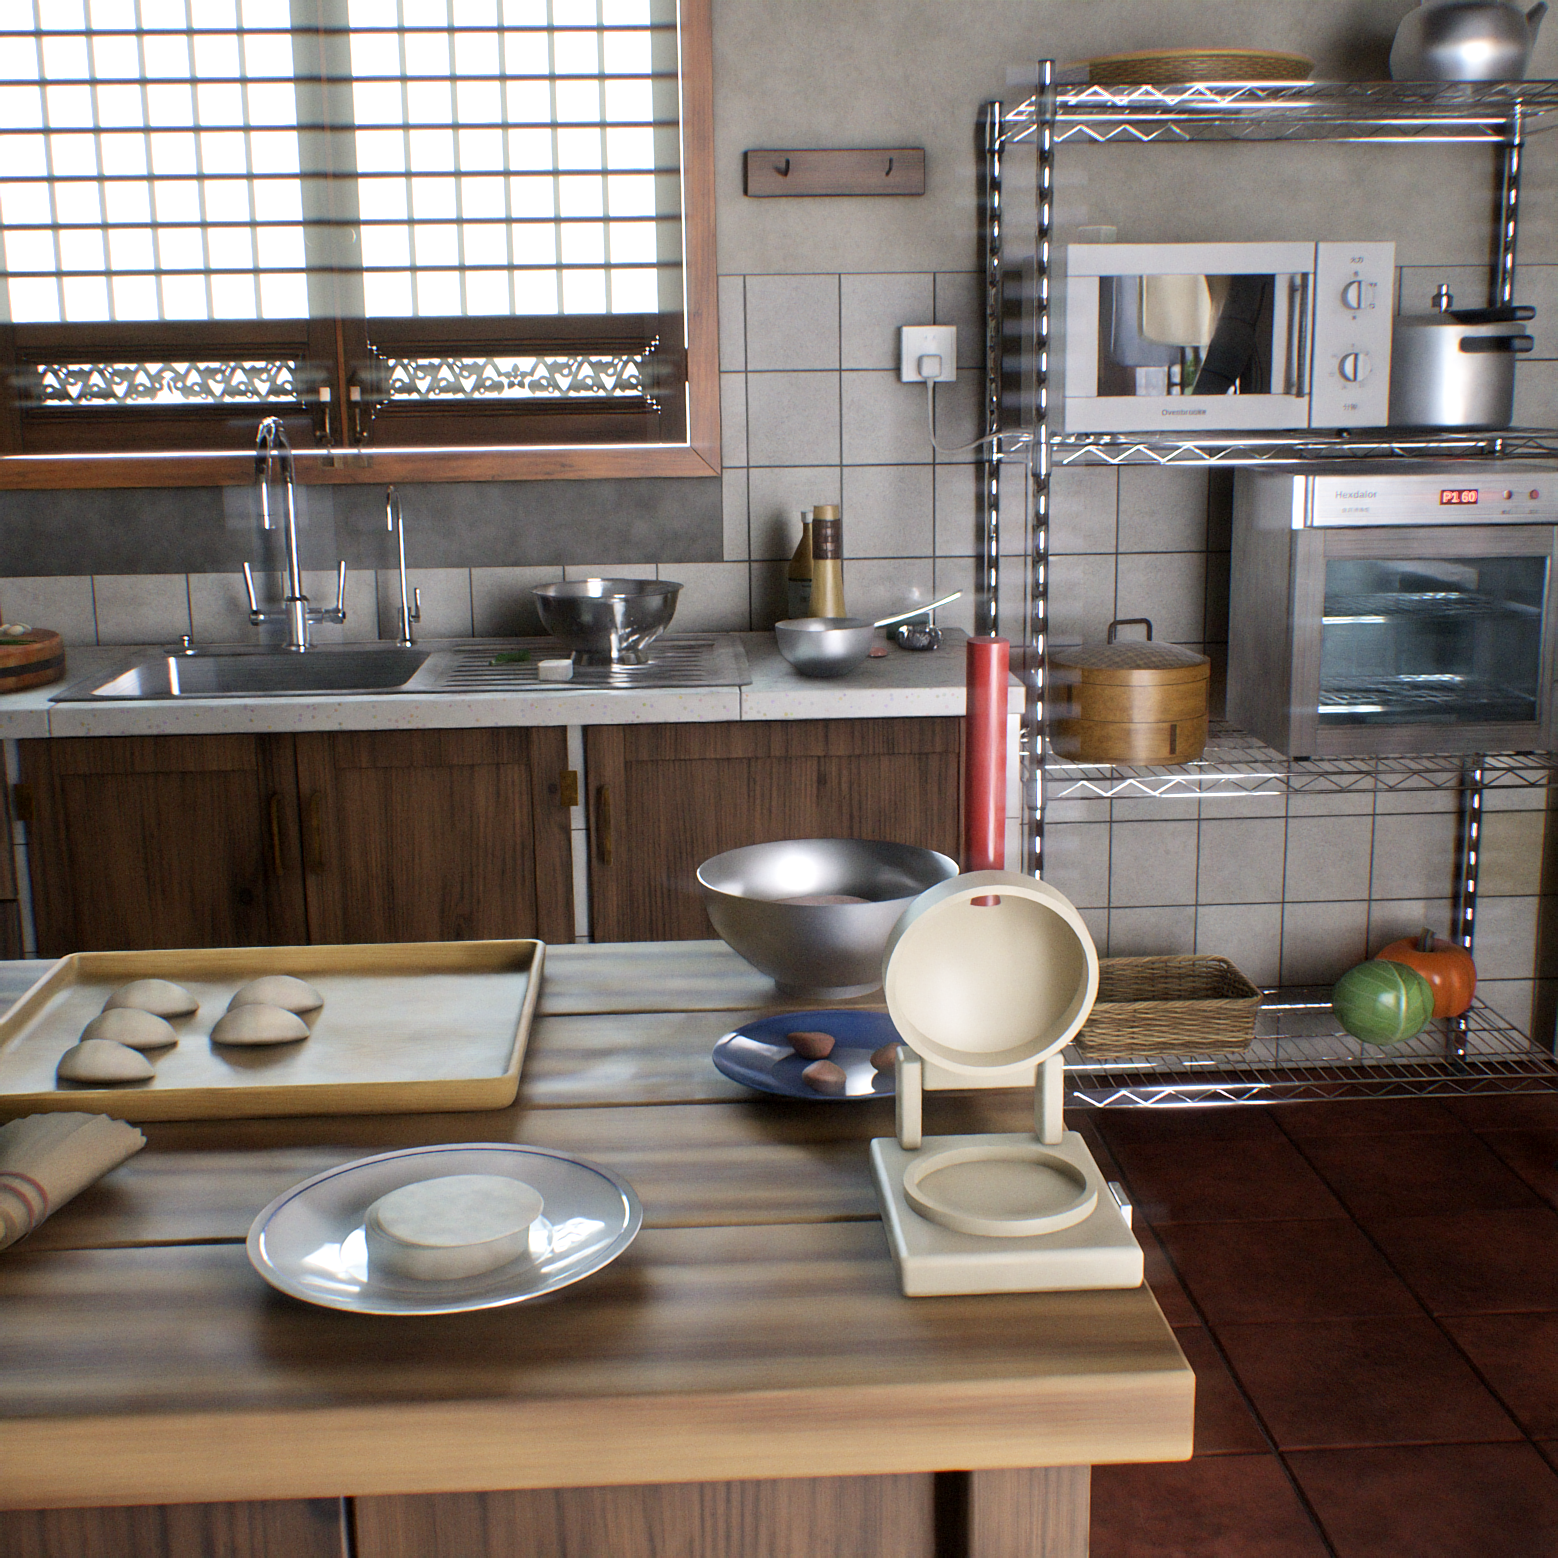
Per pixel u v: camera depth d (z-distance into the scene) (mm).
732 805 2642
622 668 2830
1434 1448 2219
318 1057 1269
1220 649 3251
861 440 3148
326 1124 1171
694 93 3011
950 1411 866
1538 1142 3079
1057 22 3030
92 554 3125
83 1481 851
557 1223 1014
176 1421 847
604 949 1516
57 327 3035
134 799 2598
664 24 2988
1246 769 3297
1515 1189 2906
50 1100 1167
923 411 3143
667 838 2647
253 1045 1293
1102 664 2868
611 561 3170
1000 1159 1049
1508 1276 2631
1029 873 2825
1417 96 2624
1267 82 2608
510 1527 926
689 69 3003
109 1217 1046
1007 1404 866
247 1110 1176
